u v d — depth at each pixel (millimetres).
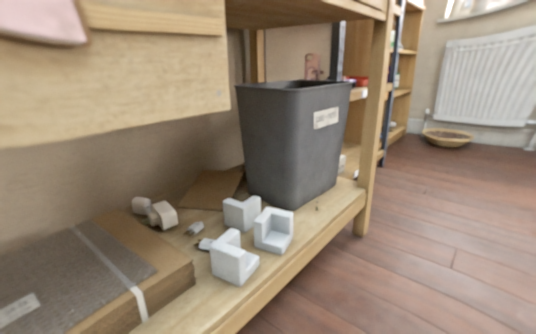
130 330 460
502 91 1957
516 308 758
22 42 221
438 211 1196
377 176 1570
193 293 538
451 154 1913
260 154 823
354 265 892
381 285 808
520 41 1811
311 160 815
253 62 1136
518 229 1074
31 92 227
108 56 262
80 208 799
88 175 799
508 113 1968
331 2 542
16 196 693
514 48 1889
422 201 1285
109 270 509
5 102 220
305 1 560
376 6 702
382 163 1689
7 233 702
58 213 759
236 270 539
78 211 797
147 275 498
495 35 1913
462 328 685
